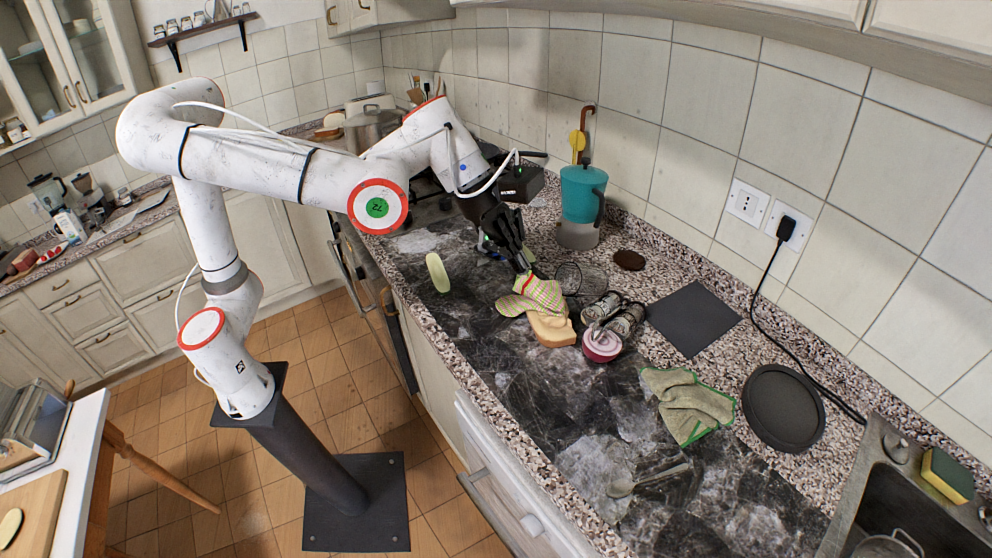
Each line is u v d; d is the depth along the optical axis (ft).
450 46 4.283
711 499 1.275
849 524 0.988
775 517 1.131
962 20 0.324
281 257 5.797
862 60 0.941
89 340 3.838
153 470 2.422
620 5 1.522
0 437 1.090
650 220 2.838
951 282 0.969
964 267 0.899
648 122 2.464
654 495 1.340
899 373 1.300
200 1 3.793
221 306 1.932
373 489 3.920
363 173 1.399
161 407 4.450
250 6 4.392
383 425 4.728
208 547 2.912
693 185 2.352
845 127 1.267
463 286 2.498
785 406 1.547
